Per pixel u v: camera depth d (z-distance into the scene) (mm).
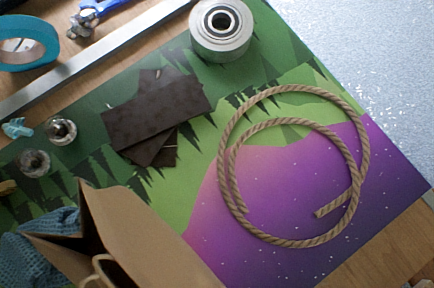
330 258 635
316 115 701
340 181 670
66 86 707
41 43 650
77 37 734
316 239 632
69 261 405
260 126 682
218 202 656
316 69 725
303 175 671
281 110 702
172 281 418
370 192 666
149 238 447
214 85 712
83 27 711
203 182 664
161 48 730
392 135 1644
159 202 654
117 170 667
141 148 660
